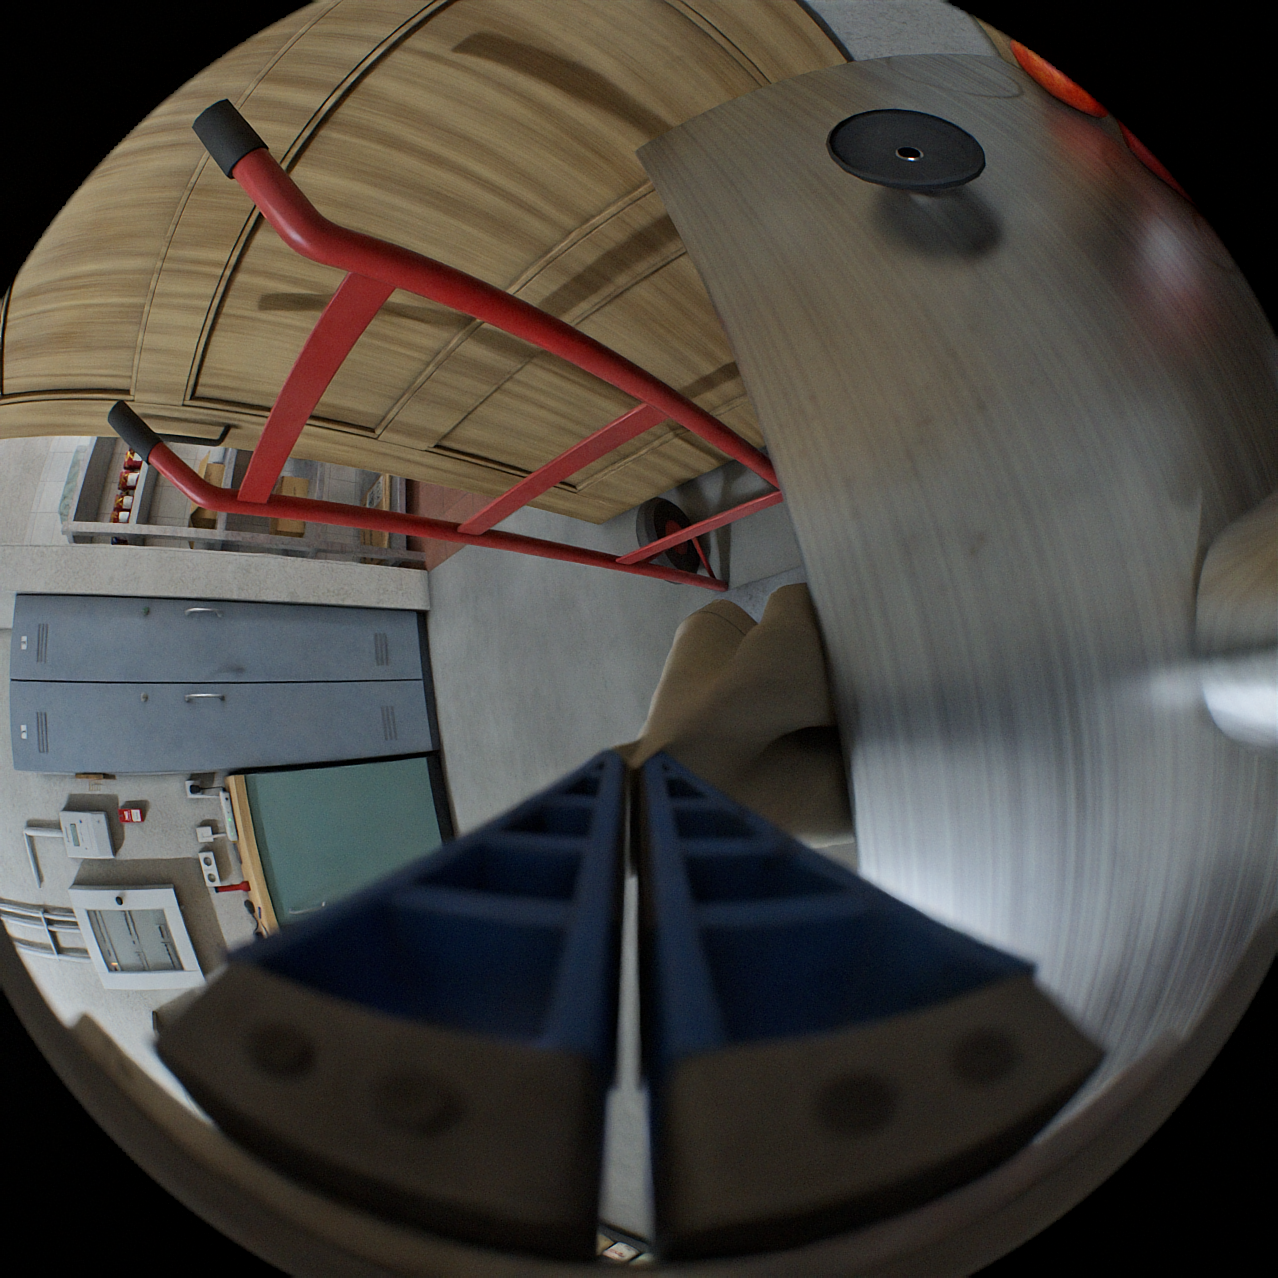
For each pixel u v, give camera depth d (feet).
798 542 0.520
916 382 0.424
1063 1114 0.183
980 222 0.325
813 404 0.501
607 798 0.221
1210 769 0.203
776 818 0.411
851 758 0.478
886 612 0.459
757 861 0.166
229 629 4.231
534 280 1.685
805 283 0.492
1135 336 0.227
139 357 1.069
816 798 0.465
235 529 5.534
